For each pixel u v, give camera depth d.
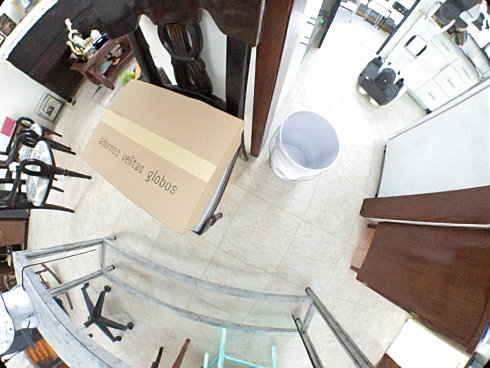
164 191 0.275
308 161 0.860
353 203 0.862
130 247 0.835
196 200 0.278
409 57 0.525
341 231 0.834
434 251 0.293
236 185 0.896
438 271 0.235
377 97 0.889
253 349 0.697
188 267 0.816
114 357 0.138
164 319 0.742
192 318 0.633
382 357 0.556
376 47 1.198
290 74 0.623
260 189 0.890
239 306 0.768
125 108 0.295
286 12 0.136
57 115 1.059
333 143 0.589
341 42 1.165
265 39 0.200
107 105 1.048
